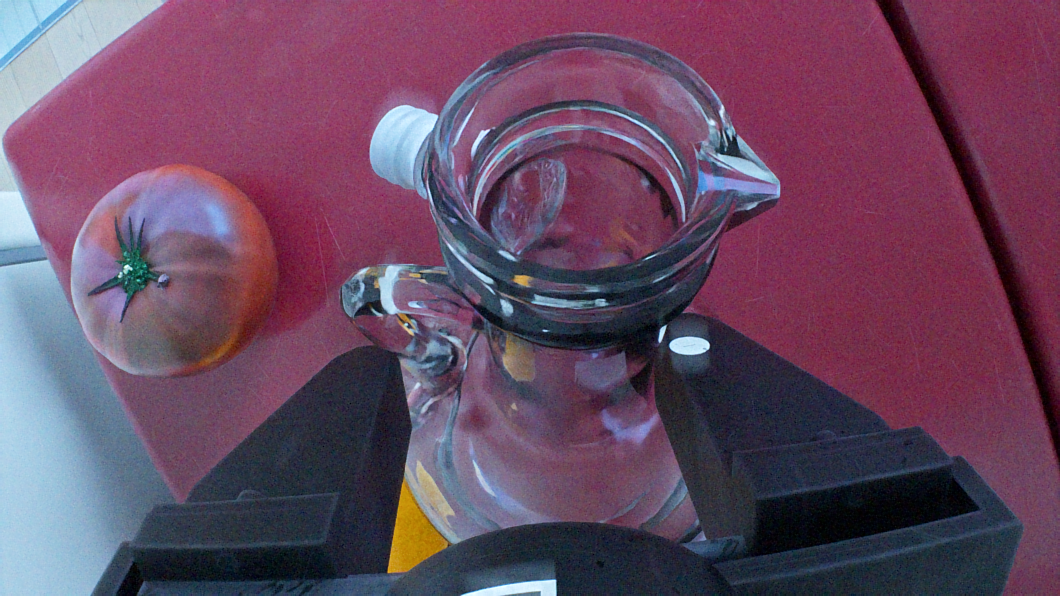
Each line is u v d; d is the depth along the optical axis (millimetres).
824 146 342
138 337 284
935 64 338
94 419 474
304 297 361
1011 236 346
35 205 361
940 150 341
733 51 339
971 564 101
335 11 344
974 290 347
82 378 481
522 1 340
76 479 427
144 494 487
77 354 488
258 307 307
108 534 430
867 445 115
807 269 350
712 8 337
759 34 337
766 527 109
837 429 132
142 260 290
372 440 147
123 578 107
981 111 336
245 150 353
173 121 353
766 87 340
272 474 136
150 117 353
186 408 371
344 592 106
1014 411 354
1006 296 351
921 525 103
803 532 110
